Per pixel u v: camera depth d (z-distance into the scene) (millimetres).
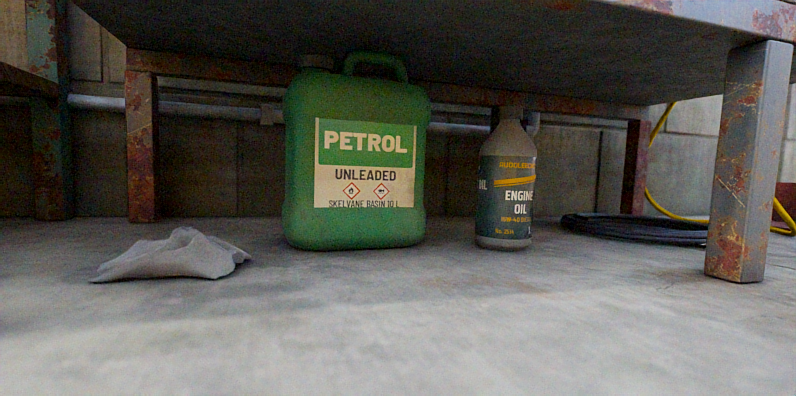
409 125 520
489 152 543
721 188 437
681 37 511
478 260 490
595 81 767
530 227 553
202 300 313
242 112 754
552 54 605
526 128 948
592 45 556
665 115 967
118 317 273
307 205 484
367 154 503
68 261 413
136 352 225
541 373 219
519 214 537
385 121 506
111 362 213
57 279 352
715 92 823
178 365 212
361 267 434
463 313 306
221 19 509
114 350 226
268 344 241
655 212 1151
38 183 646
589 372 222
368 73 772
